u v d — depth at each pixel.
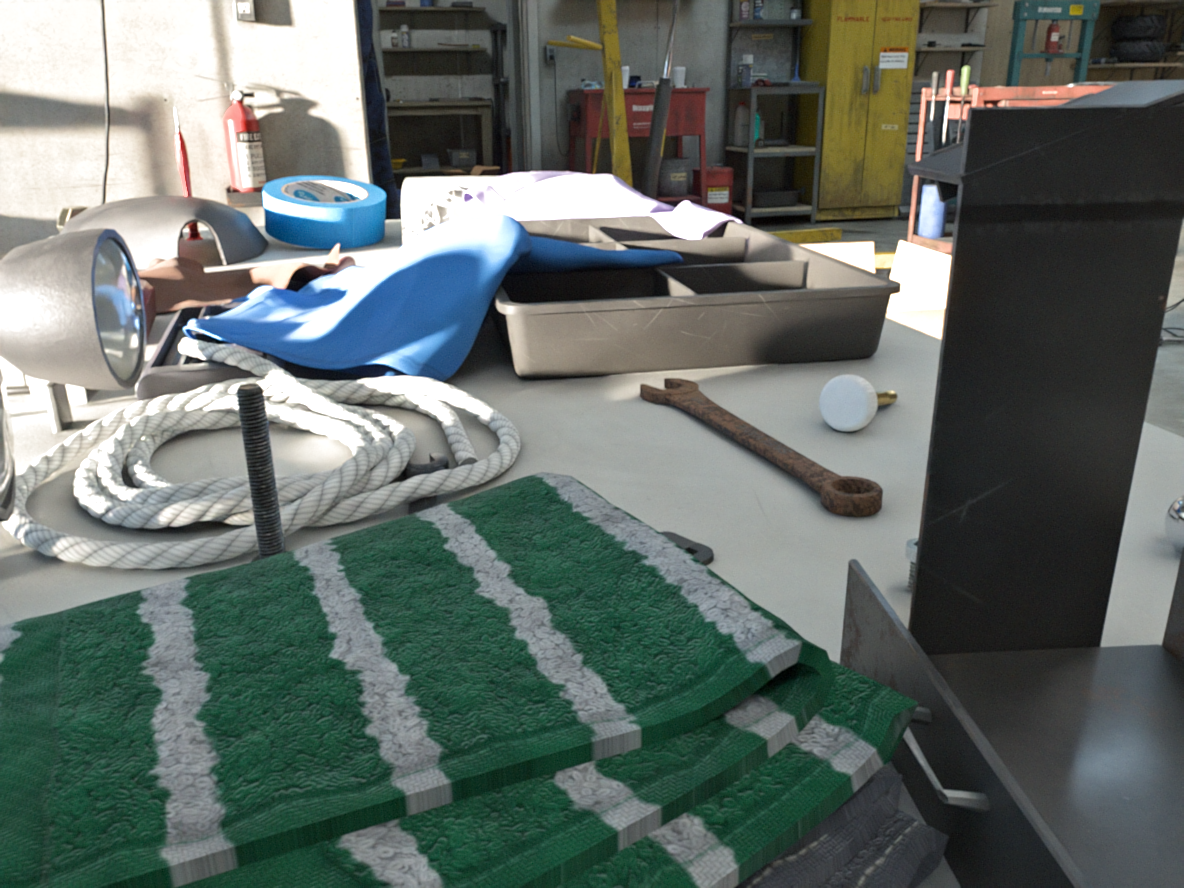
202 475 0.369
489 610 0.209
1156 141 0.202
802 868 0.165
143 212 0.829
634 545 0.222
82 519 0.332
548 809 0.157
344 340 0.488
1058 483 0.228
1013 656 0.240
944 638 0.241
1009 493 0.228
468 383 0.481
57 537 0.301
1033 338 0.215
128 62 3.029
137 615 0.209
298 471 0.372
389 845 0.150
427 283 0.486
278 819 0.150
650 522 0.324
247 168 3.097
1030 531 0.232
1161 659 0.238
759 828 0.158
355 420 0.404
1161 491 0.342
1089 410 0.222
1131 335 0.216
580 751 0.166
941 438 0.222
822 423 0.416
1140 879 0.172
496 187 0.907
